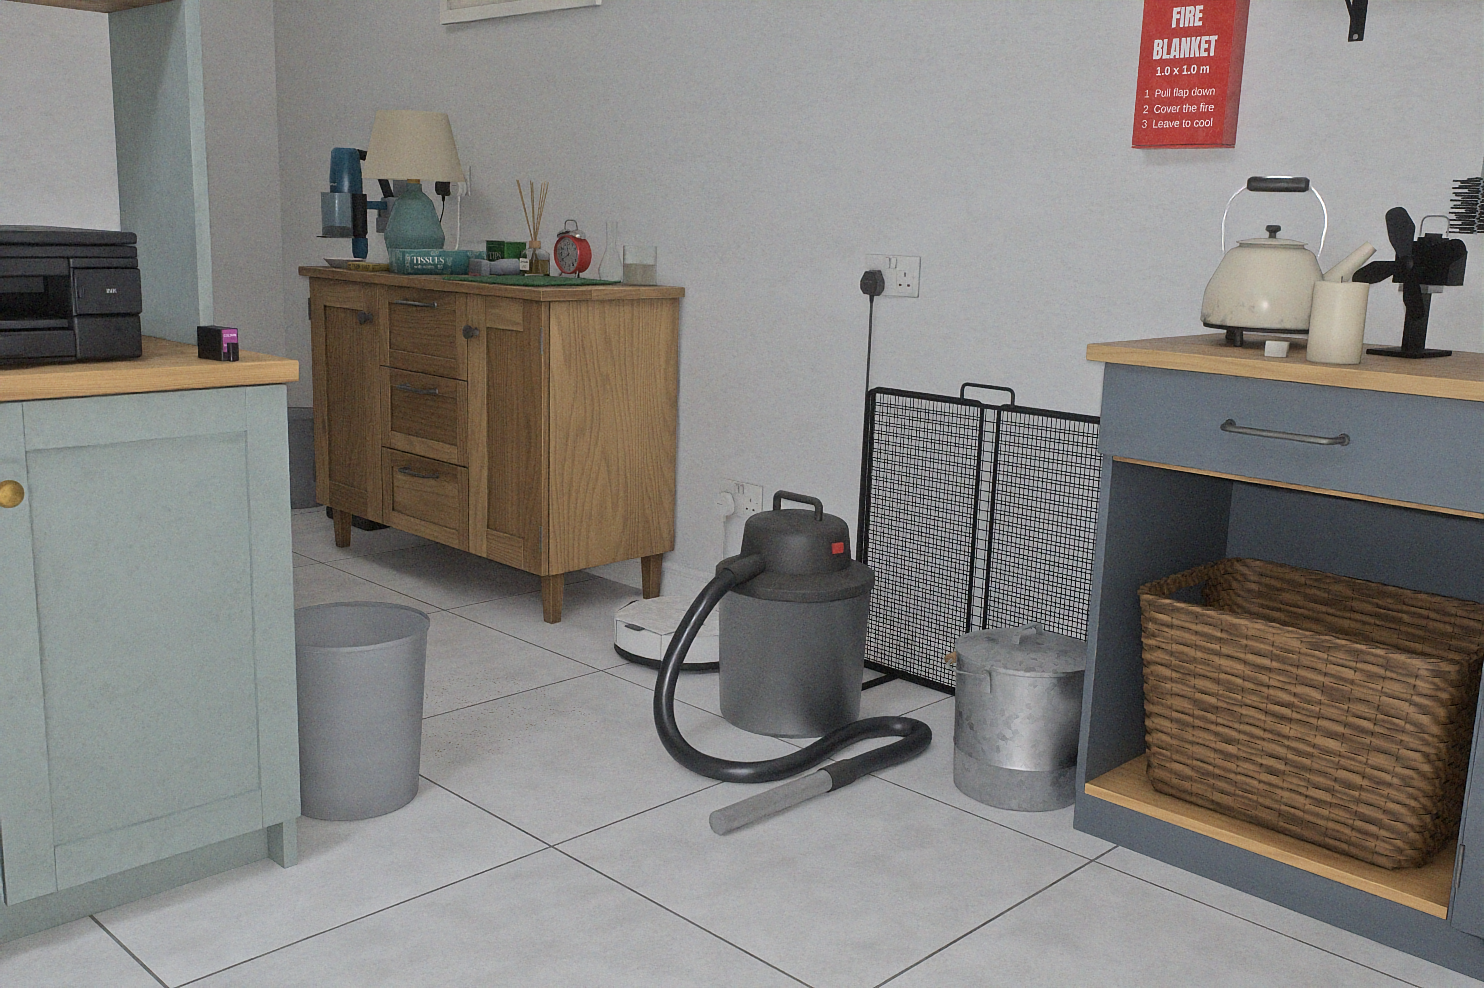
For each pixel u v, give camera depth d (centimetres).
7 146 205.6
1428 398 178.2
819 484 316.6
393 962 180.9
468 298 330.2
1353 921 196.0
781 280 317.3
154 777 187.3
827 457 313.9
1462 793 202.5
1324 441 184.2
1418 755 190.5
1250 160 237.5
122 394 175.8
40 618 173.3
